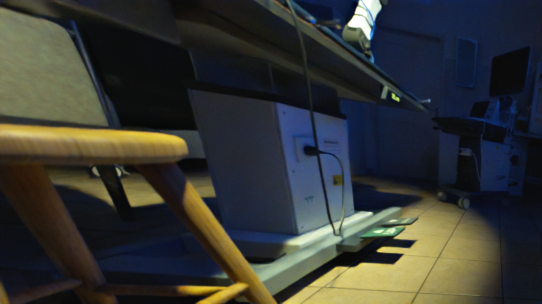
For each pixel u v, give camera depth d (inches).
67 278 15.30
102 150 9.96
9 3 15.57
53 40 30.52
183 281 22.26
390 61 124.89
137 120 28.78
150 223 39.83
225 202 29.92
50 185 13.50
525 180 132.90
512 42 123.87
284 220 31.37
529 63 77.75
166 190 13.59
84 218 38.35
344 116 38.88
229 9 18.15
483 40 122.27
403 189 102.53
